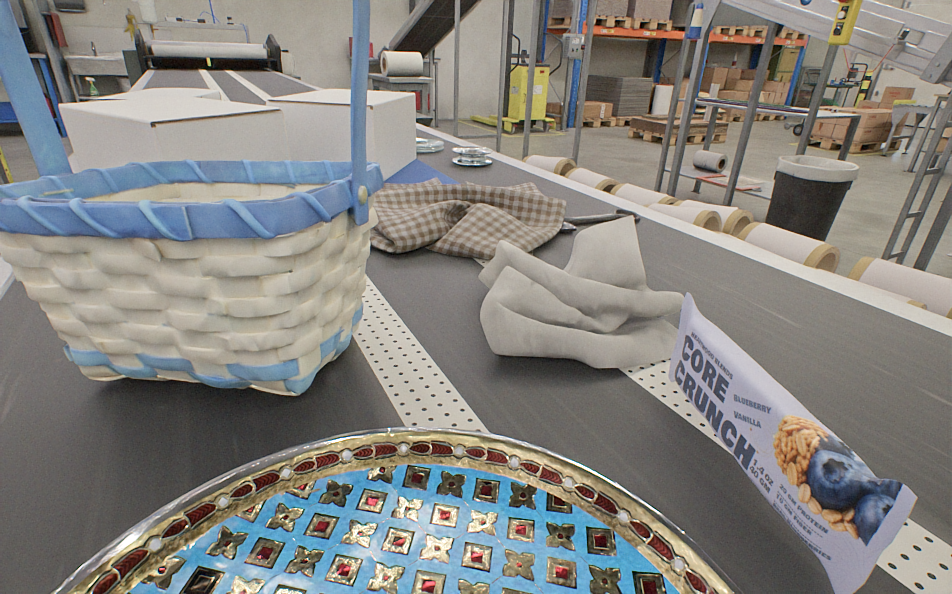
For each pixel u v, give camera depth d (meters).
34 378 0.312
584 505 0.229
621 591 0.201
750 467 0.242
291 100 0.703
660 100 9.179
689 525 0.231
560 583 0.203
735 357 0.259
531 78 4.205
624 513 0.219
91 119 0.577
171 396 0.301
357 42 0.249
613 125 8.794
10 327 0.364
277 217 0.228
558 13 8.557
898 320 0.424
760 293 0.463
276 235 0.230
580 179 1.025
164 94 0.802
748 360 0.257
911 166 6.048
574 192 0.770
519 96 7.459
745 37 9.398
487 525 0.227
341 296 0.307
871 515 0.186
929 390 0.334
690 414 0.303
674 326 0.401
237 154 0.587
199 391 0.306
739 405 0.250
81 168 0.645
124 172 0.340
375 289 0.442
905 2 10.173
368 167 0.314
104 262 0.243
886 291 0.546
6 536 0.214
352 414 0.292
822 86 3.200
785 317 0.422
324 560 0.209
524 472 0.244
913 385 0.339
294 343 0.271
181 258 0.234
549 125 7.880
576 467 0.235
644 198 0.894
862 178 5.646
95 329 0.270
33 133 0.290
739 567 0.213
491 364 0.344
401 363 0.341
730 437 0.257
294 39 7.365
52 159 0.301
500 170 0.891
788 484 0.217
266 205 0.224
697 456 0.272
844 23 2.010
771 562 0.216
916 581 0.210
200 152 0.552
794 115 3.418
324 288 0.282
